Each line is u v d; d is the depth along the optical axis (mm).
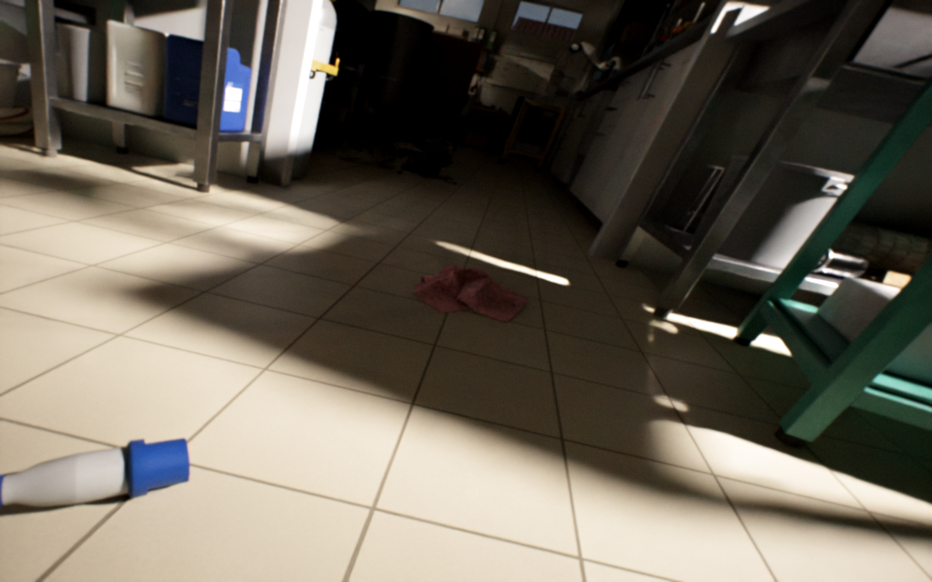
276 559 359
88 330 592
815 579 454
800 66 1012
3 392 462
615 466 555
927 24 816
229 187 1487
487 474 496
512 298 1008
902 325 585
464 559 394
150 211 1093
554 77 4991
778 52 1132
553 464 535
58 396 473
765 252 1092
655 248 1604
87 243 845
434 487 463
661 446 615
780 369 979
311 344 674
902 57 841
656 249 1605
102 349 561
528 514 456
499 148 8360
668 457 595
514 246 1543
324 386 584
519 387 683
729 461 615
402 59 4915
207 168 1315
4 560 318
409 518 421
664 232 1306
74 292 673
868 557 499
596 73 5927
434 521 424
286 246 1060
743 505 537
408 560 382
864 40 842
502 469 509
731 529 495
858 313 807
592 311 1079
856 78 929
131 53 1245
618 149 2065
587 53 4938
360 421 535
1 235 801
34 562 321
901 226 1477
